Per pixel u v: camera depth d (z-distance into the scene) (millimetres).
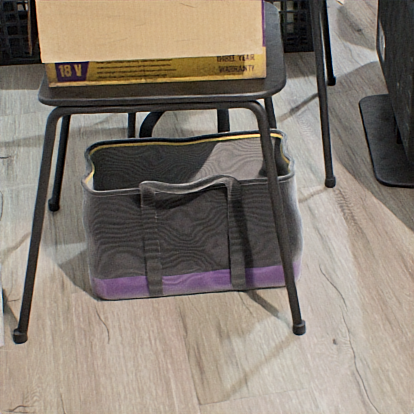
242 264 1823
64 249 2016
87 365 1724
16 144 2389
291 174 1768
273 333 1768
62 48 1515
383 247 1966
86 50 1514
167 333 1783
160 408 1629
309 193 2143
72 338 1785
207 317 1814
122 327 1803
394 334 1750
